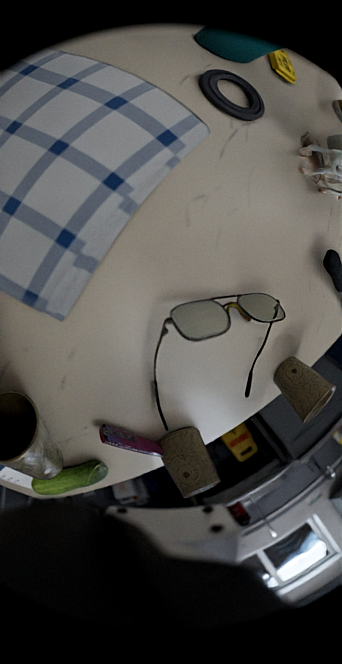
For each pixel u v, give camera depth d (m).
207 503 0.995
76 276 0.130
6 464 0.099
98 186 0.100
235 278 0.180
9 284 0.108
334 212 0.180
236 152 0.115
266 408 1.375
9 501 0.962
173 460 0.246
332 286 0.256
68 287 0.130
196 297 0.177
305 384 0.243
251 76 0.054
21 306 0.126
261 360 0.265
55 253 0.113
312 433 1.041
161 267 0.152
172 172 0.115
